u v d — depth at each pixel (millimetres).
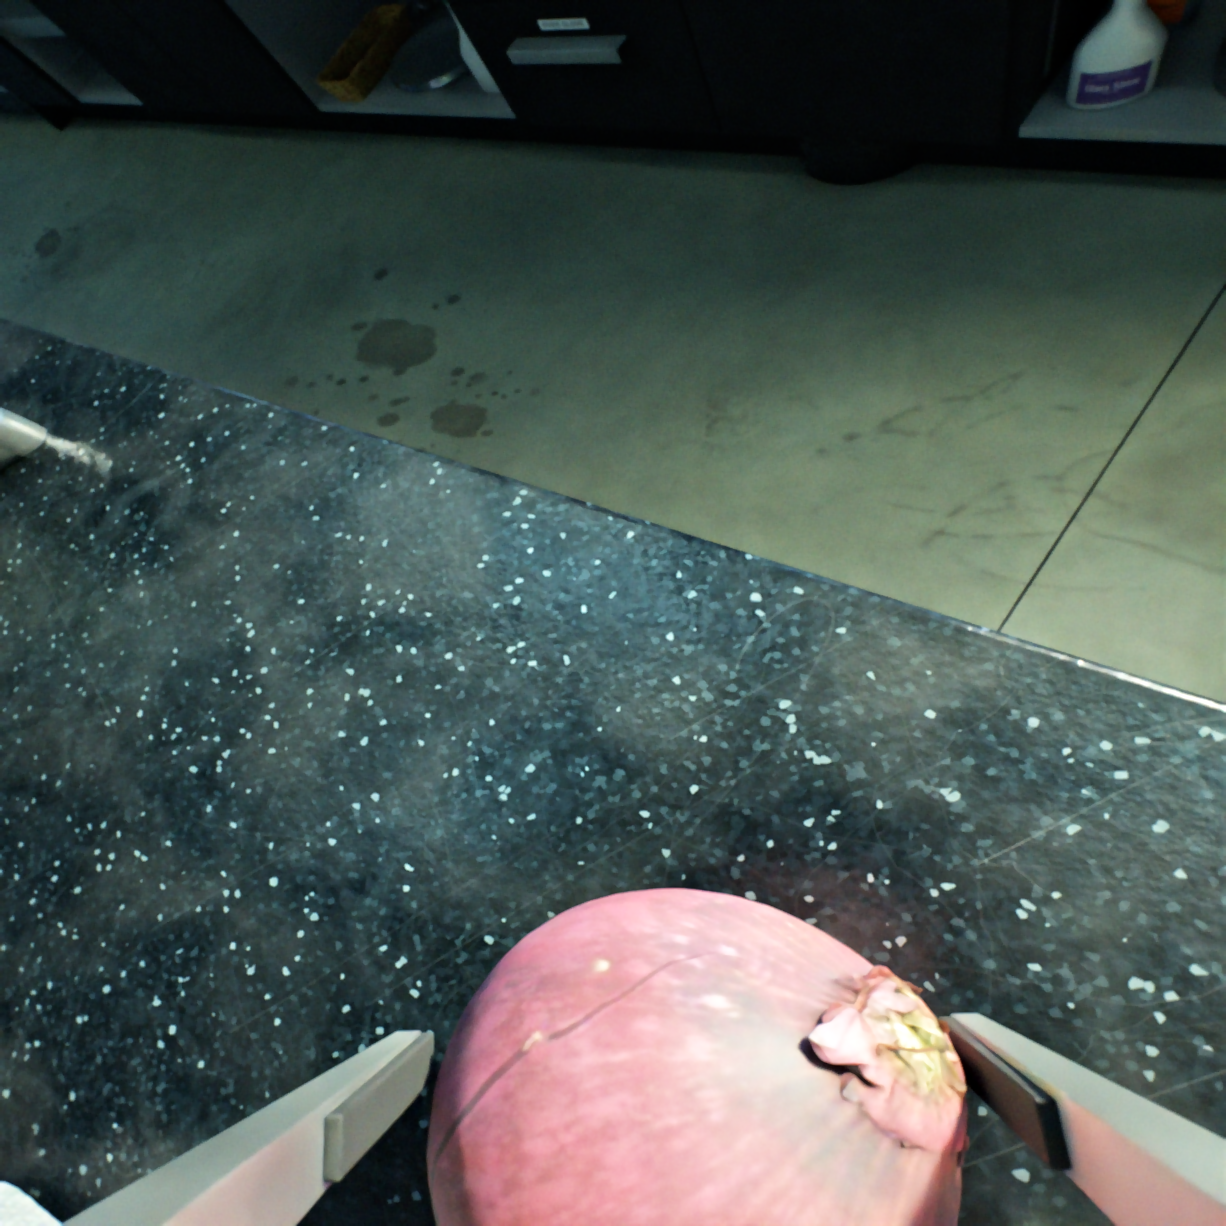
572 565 193
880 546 1073
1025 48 970
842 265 1251
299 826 196
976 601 1003
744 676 167
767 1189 79
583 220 1500
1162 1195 61
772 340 1251
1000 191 1193
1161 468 977
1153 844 132
